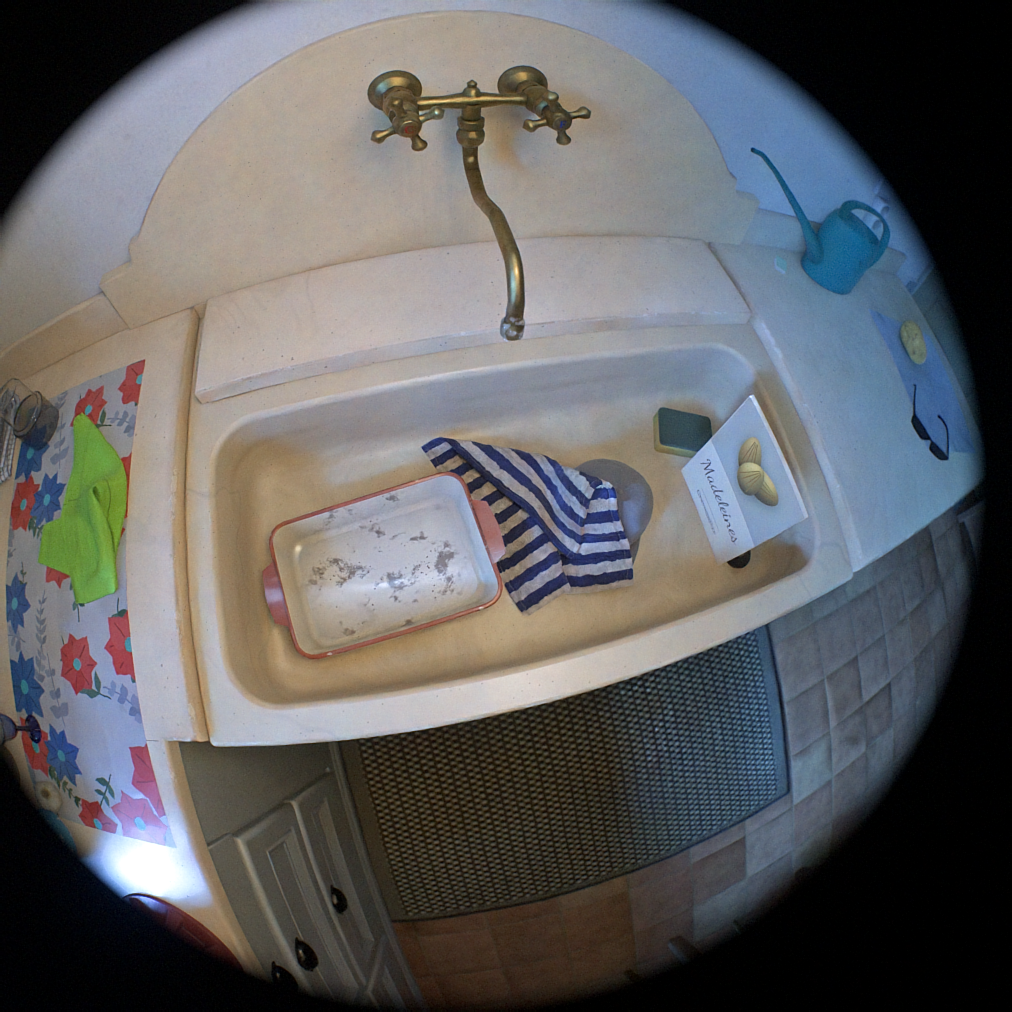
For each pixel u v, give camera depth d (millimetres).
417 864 1069
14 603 458
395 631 579
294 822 703
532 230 658
